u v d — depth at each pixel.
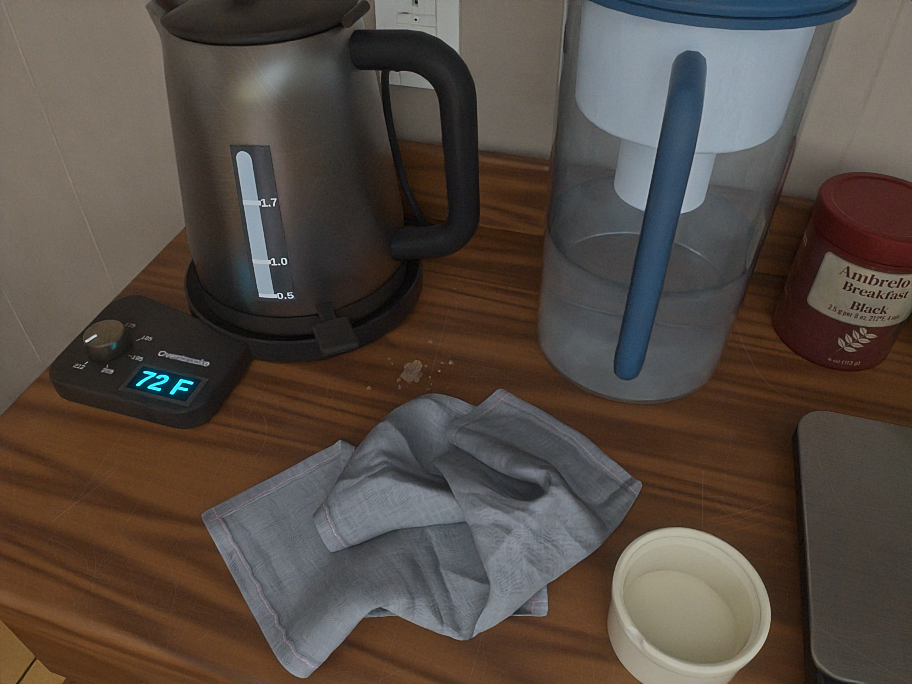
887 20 0.471
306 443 0.464
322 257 0.474
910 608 0.348
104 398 0.468
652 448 0.461
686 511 0.426
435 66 0.416
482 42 0.563
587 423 0.477
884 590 0.355
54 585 0.389
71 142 0.755
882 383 0.503
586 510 0.402
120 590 0.388
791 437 0.468
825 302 0.485
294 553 0.404
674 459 0.455
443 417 0.470
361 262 0.494
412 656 0.363
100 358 0.485
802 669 0.356
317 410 0.485
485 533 0.375
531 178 0.597
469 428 0.454
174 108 0.434
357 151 0.455
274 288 0.480
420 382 0.505
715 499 0.432
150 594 0.386
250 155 0.425
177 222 0.790
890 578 0.360
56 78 0.704
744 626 0.356
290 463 0.453
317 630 0.349
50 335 1.013
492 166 0.600
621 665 0.359
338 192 0.456
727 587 0.372
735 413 0.483
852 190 0.479
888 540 0.376
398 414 0.447
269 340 0.501
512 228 0.635
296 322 0.501
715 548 0.369
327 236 0.468
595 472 0.445
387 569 0.369
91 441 0.465
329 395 0.495
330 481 0.441
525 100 0.585
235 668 0.357
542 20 0.538
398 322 0.538
